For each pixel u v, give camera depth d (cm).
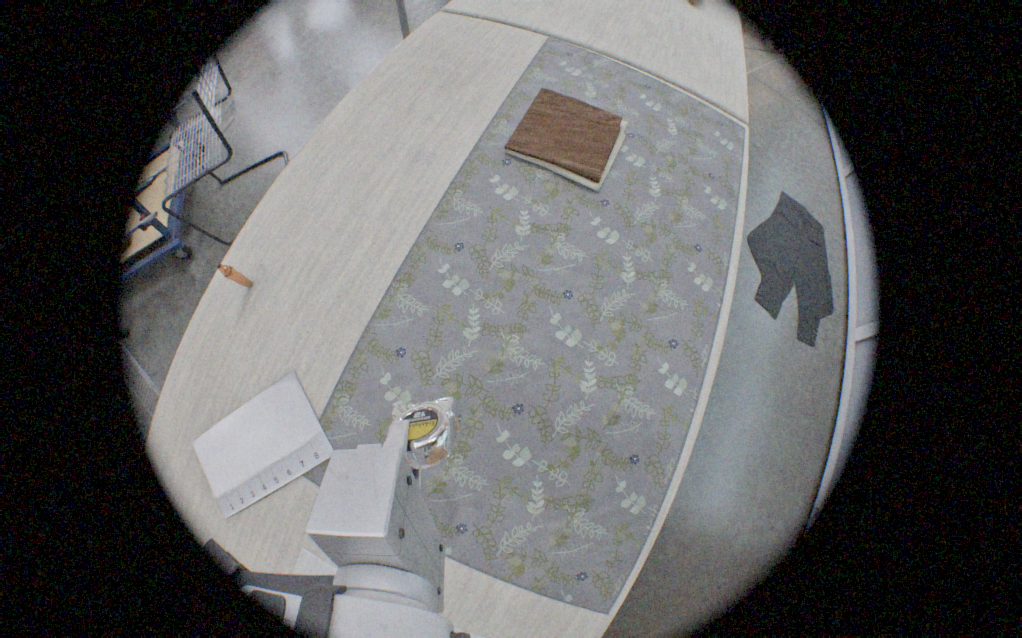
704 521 112.7
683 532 111.7
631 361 44.2
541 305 46.0
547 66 59.8
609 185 51.8
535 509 38.7
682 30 68.8
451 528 37.8
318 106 164.8
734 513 113.2
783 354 133.0
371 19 192.0
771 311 138.4
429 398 42.0
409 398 42.1
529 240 48.6
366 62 176.0
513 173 51.8
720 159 55.1
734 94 61.9
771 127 176.3
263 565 34.3
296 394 41.4
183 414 39.5
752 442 121.9
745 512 113.1
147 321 127.3
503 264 47.5
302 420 40.5
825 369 131.3
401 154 52.5
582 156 52.2
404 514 17.7
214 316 44.1
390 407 41.7
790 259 146.1
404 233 48.5
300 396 41.4
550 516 38.5
